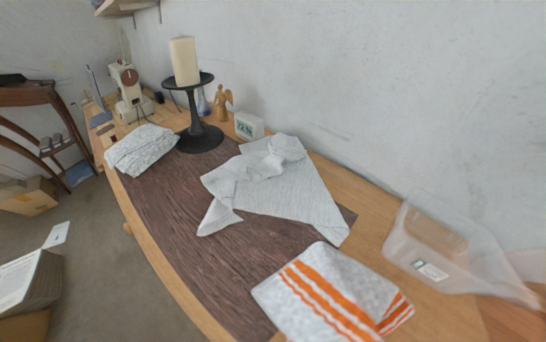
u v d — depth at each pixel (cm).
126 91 72.5
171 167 45.1
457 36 20.5
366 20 28.8
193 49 37.3
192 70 39.7
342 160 49.6
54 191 124.7
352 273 26.1
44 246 95.1
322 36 36.3
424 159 34.5
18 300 66.5
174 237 31.7
